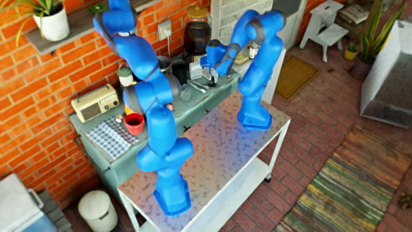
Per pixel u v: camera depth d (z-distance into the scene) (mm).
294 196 2582
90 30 1481
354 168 2767
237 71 2272
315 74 3515
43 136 1878
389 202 2566
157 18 1985
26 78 1578
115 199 2505
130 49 1167
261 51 1527
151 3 1649
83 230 2340
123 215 2425
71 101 1879
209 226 2174
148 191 1647
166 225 1538
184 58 2294
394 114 3010
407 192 2610
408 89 2738
